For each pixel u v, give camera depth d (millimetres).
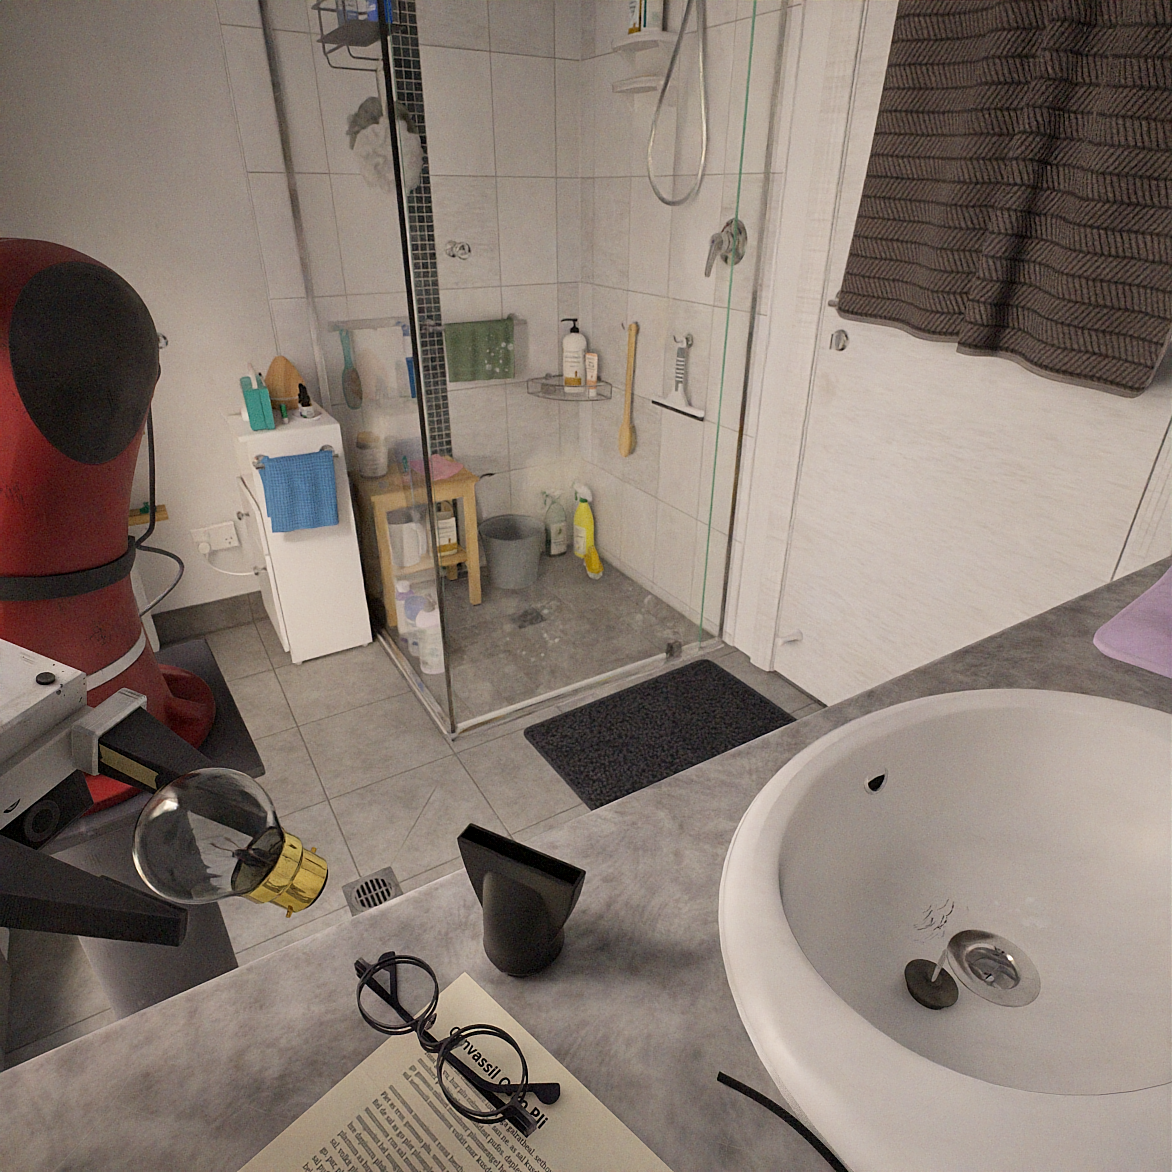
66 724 295
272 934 1355
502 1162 367
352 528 2043
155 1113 386
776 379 1832
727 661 2156
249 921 1379
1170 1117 373
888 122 1339
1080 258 1119
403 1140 376
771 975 439
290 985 449
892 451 1596
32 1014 1221
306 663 2135
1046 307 1185
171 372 1967
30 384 482
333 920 1382
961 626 1554
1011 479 1389
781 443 1844
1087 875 654
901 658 1708
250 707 1951
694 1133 379
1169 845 632
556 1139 376
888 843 666
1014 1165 354
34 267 507
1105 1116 373
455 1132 379
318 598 2073
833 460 1740
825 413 1727
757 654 2120
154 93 1727
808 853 601
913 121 1312
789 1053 401
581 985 450
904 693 716
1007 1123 370
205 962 745
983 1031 543
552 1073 405
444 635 1713
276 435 1840
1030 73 1149
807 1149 373
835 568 1814
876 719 654
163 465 2045
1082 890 644
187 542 2157
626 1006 439
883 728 647
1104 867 654
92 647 560
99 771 301
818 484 1797
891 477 1614
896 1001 559
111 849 633
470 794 1674
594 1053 414
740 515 2052
